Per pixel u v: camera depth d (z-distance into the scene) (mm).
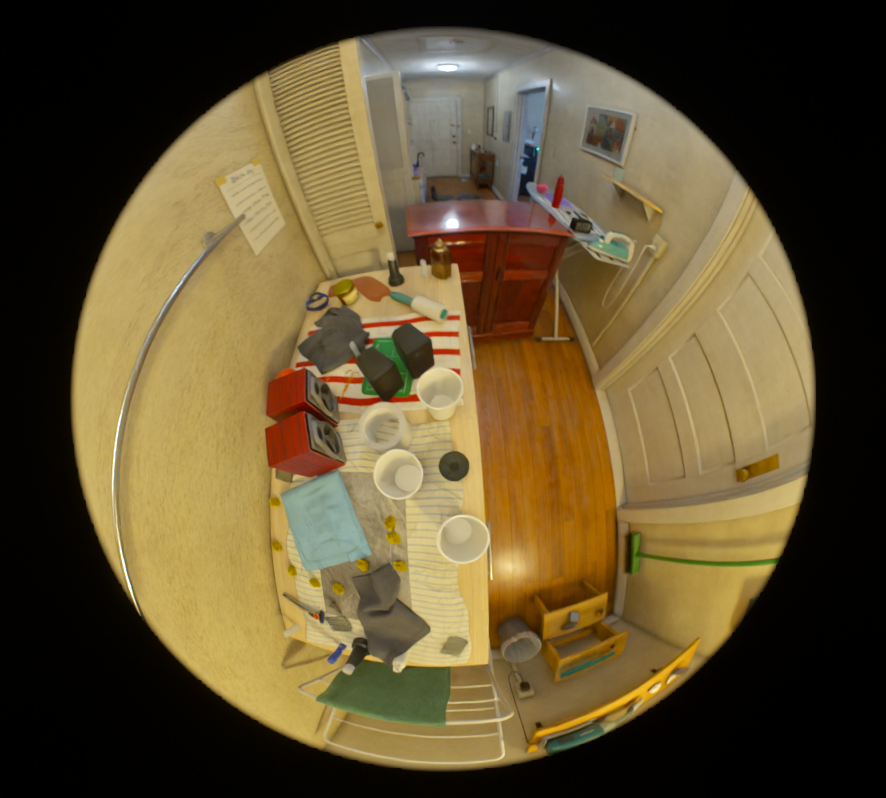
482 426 1409
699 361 606
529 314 1428
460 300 693
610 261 806
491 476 1289
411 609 369
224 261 298
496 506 1219
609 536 1069
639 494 1026
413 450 518
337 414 534
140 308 108
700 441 606
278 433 374
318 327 664
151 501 122
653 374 962
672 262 575
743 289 242
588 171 843
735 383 386
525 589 997
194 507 223
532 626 874
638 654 300
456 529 438
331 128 303
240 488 373
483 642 323
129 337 96
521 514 1191
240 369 414
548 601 943
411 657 305
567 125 687
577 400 1449
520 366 1563
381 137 956
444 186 3220
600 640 556
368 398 572
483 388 1507
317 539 428
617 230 878
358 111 267
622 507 1109
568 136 774
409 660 300
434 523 453
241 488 376
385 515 461
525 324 1512
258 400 483
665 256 605
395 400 567
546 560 1063
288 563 401
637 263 824
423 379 469
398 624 335
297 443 365
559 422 1396
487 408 1453
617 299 1094
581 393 1468
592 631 644
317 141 339
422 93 1489
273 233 443
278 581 375
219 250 270
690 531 501
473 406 555
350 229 728
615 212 822
